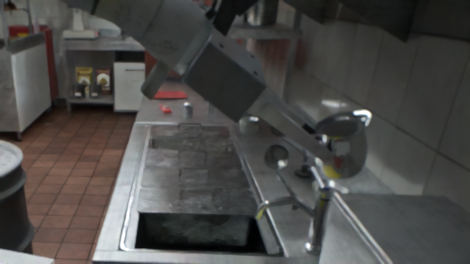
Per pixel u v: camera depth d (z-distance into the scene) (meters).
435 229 0.712
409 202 0.804
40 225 3.172
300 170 1.440
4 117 4.789
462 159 0.846
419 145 0.994
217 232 1.209
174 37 0.520
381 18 1.042
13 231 1.677
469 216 0.754
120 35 5.461
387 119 1.145
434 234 0.697
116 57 5.847
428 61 0.971
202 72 0.509
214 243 1.229
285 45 2.211
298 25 1.796
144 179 1.379
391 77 1.131
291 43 1.829
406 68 1.061
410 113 1.036
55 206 3.451
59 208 3.419
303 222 1.137
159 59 0.553
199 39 0.522
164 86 2.793
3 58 4.496
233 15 0.519
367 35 1.280
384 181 1.149
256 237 1.275
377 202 0.803
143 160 1.557
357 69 1.341
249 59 0.566
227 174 1.419
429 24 0.971
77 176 4.022
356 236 0.737
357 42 1.348
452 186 0.873
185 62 0.538
